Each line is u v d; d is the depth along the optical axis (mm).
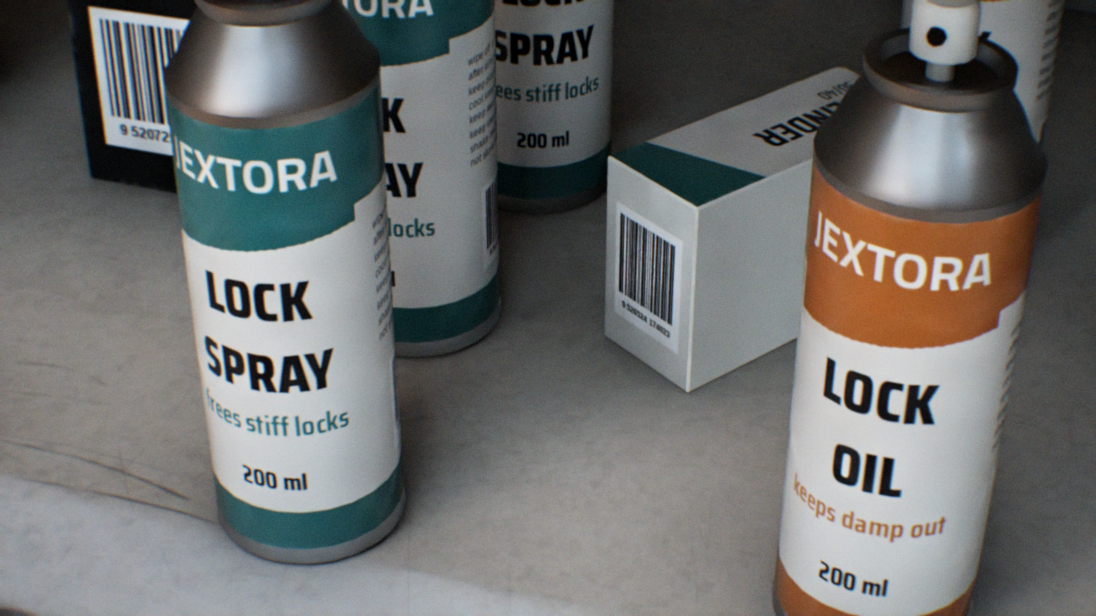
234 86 400
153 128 617
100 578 466
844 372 399
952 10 364
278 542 468
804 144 531
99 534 481
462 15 494
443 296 539
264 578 468
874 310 386
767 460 510
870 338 390
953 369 391
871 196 372
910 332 385
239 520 471
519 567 473
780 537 448
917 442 401
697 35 735
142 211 620
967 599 442
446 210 524
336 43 407
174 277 586
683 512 491
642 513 491
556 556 476
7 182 637
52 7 761
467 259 537
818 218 391
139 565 471
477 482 501
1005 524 486
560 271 589
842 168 379
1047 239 608
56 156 652
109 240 604
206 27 403
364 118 415
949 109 366
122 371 543
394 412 469
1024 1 535
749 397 534
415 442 516
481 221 535
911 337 386
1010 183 372
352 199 421
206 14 403
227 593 463
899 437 400
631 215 525
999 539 481
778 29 741
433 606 460
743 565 473
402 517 489
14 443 513
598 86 603
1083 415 526
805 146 530
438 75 499
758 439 517
